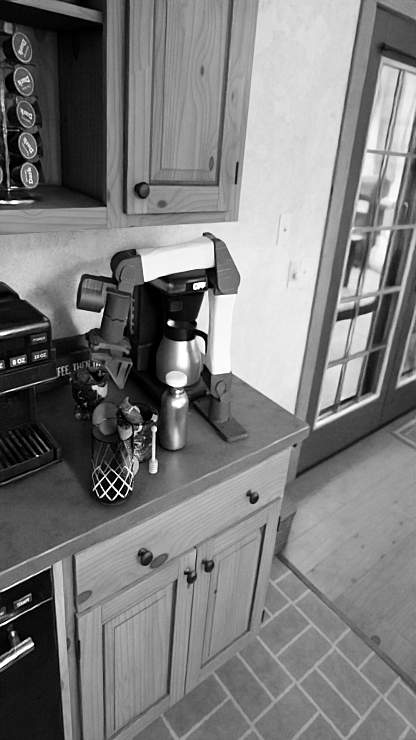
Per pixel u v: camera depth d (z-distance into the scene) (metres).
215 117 1.188
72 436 1.225
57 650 1.056
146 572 1.158
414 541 2.398
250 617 1.627
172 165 1.151
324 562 2.219
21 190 1.107
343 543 2.336
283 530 2.177
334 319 2.451
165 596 1.246
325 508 2.541
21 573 0.881
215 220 1.322
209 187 1.246
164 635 1.311
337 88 1.900
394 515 2.551
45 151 1.251
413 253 2.786
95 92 1.079
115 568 1.079
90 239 1.428
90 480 1.089
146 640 1.257
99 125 1.092
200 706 1.612
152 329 1.451
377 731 1.601
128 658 1.231
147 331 1.442
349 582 2.133
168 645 1.348
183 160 1.166
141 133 1.070
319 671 1.762
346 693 1.702
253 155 1.733
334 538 2.359
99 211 1.088
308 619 1.948
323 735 1.573
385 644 1.886
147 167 1.109
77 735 1.233
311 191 2.008
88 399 1.262
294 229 2.019
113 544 1.047
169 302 1.275
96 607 1.086
